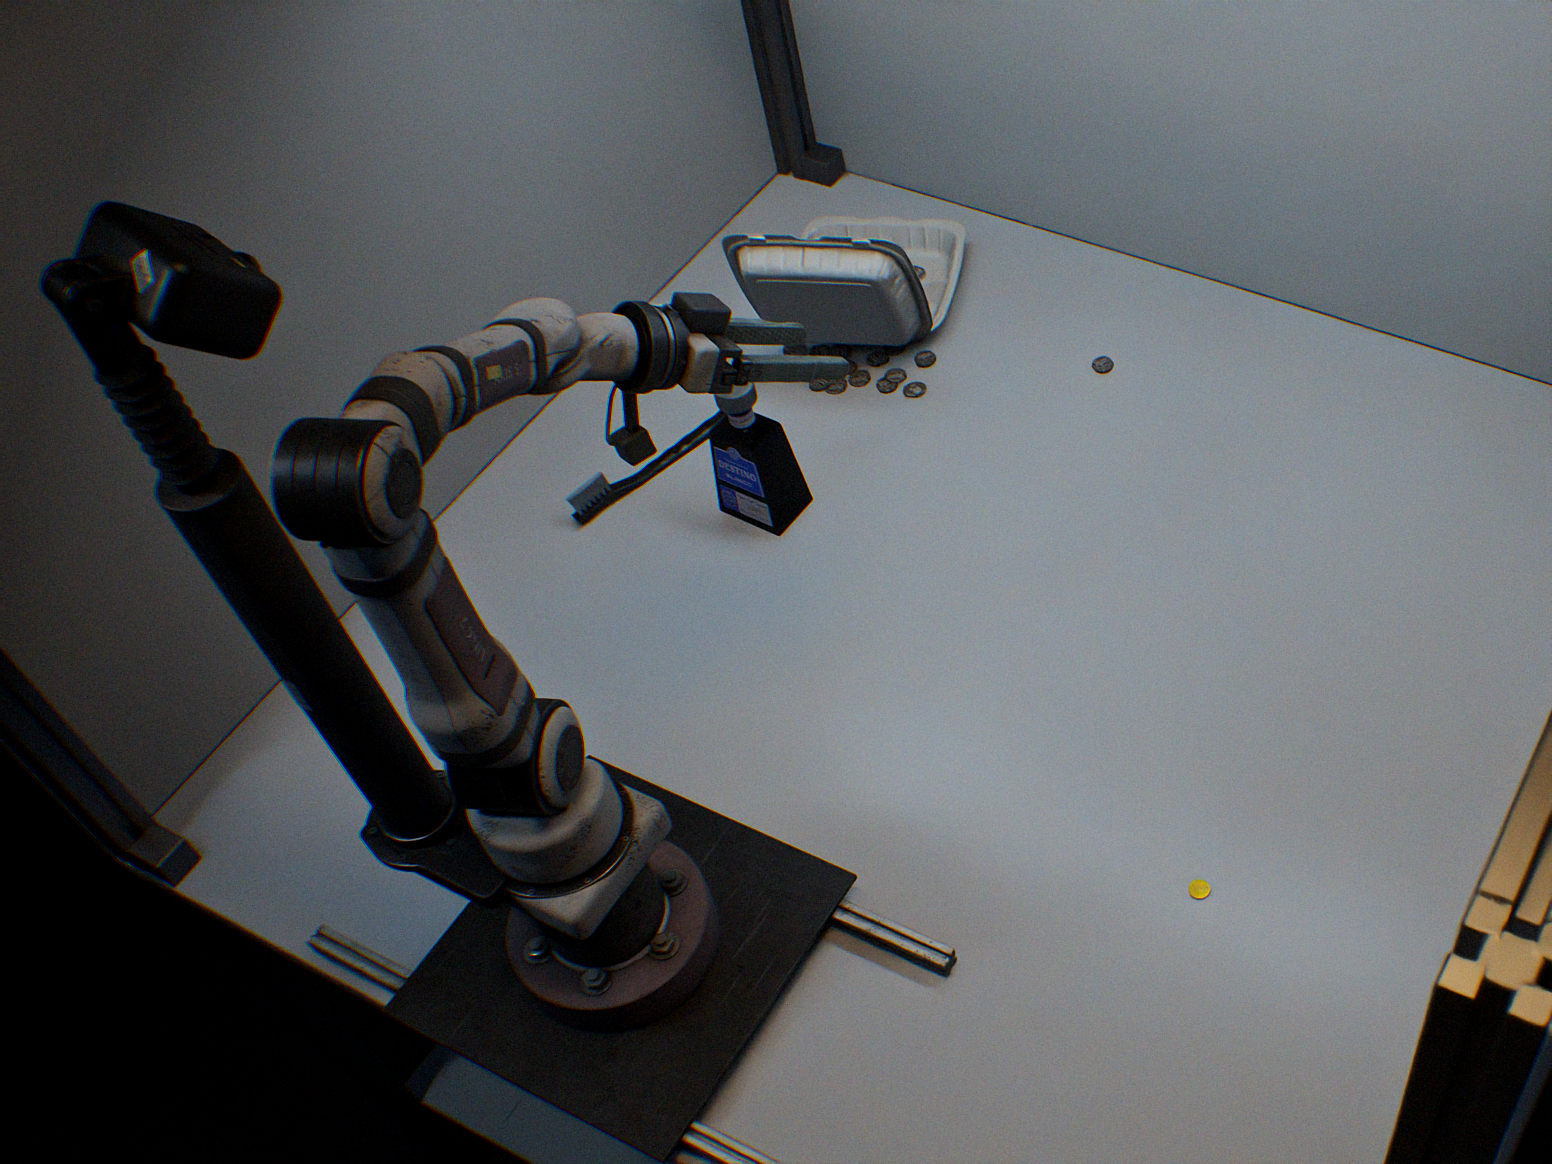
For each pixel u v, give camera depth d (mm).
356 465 916
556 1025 1384
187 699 1537
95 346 874
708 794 1554
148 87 1279
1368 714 1601
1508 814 598
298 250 1475
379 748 1176
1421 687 1620
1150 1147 1346
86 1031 2331
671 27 1830
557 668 1644
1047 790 1553
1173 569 1712
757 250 1712
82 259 866
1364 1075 1381
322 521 928
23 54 1176
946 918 1474
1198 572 1709
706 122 1949
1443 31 1600
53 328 1278
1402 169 1743
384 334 1608
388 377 989
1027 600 1690
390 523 941
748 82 1994
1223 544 1732
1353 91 1697
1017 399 1863
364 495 922
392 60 1494
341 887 1496
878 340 1829
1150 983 1434
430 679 1055
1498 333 1849
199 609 1514
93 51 1226
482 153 1640
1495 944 566
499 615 1686
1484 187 1714
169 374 1395
